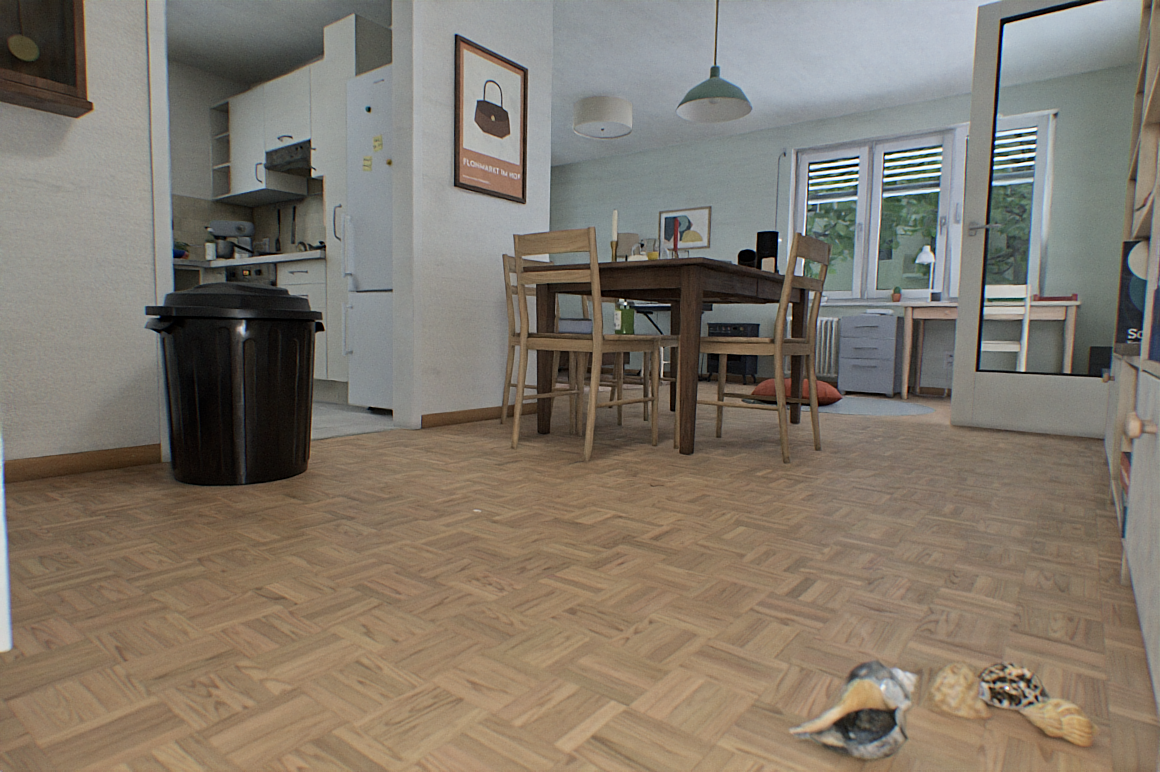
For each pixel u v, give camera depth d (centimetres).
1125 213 246.7
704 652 97.8
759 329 642.4
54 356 198.3
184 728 76.9
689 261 242.8
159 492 183.6
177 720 78.4
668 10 402.7
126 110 208.8
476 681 88.4
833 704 77.8
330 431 296.2
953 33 425.7
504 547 143.0
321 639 99.4
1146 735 79.6
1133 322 181.5
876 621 109.7
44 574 122.7
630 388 553.6
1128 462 139.0
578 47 457.6
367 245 351.4
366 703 82.7
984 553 145.8
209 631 101.3
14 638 97.9
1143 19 241.1
